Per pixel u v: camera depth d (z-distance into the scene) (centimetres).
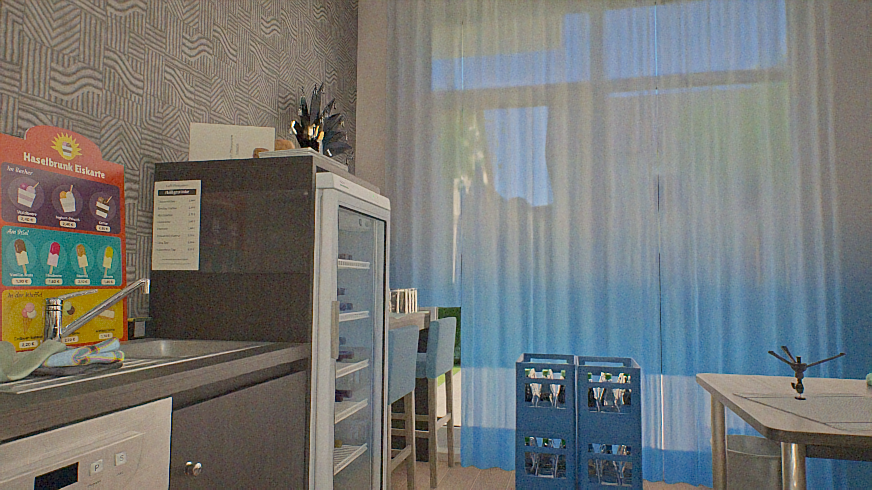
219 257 186.6
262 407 150.9
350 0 372.0
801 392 166.8
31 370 107.2
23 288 144.9
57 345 112.9
